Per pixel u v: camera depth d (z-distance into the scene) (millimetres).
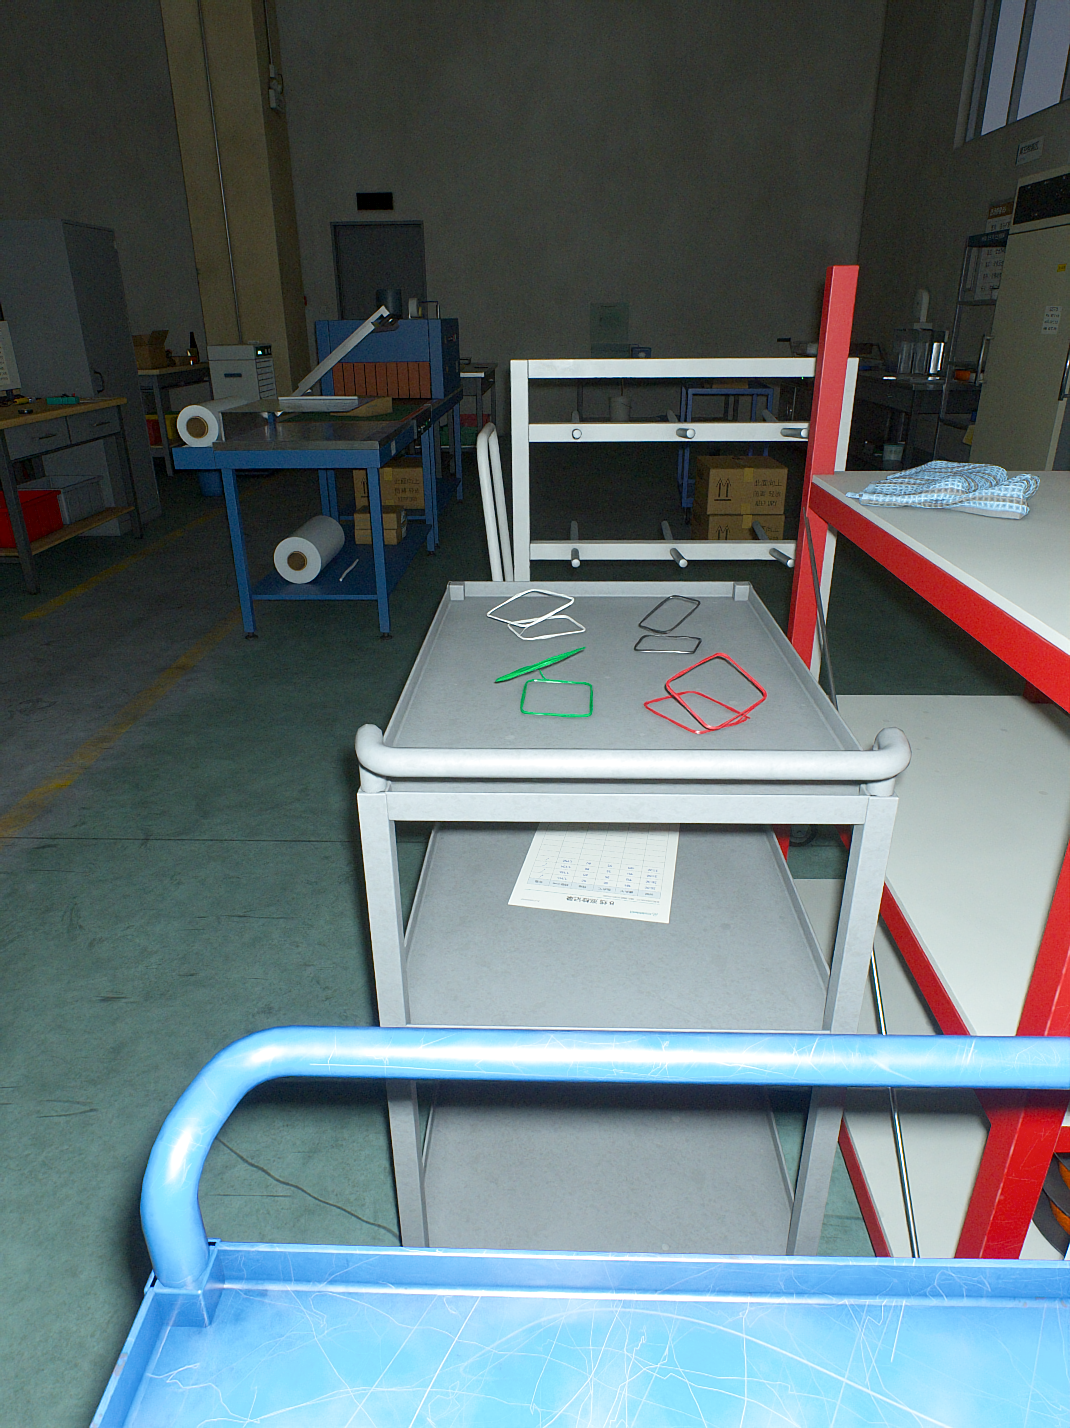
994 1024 922
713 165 8929
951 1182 1226
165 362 7606
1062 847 1225
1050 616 806
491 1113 1329
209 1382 396
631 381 9770
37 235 4918
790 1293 428
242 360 7163
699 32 8491
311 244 9328
